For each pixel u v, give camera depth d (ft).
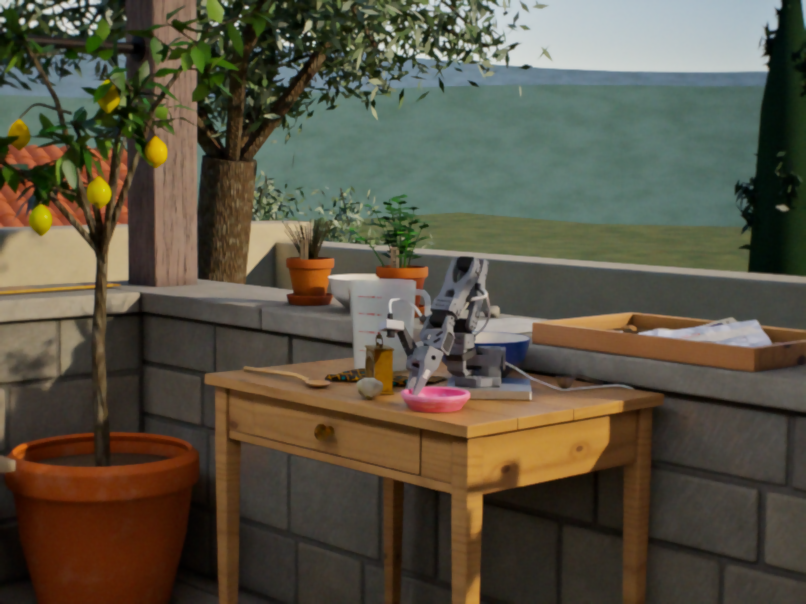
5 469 11.524
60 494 11.664
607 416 8.955
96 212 12.048
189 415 13.498
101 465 12.381
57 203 11.993
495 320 11.465
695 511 9.247
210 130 26.809
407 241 11.501
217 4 11.903
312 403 9.039
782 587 8.794
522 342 9.584
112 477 11.664
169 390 13.726
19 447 12.504
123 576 11.940
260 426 9.573
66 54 12.528
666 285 28.249
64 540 11.805
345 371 9.741
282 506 12.528
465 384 9.025
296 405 9.272
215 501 13.283
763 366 8.886
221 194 26.234
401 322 8.780
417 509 11.221
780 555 8.811
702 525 9.212
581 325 10.431
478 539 8.222
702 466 9.204
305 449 9.239
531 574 10.357
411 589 11.333
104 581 11.903
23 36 12.245
